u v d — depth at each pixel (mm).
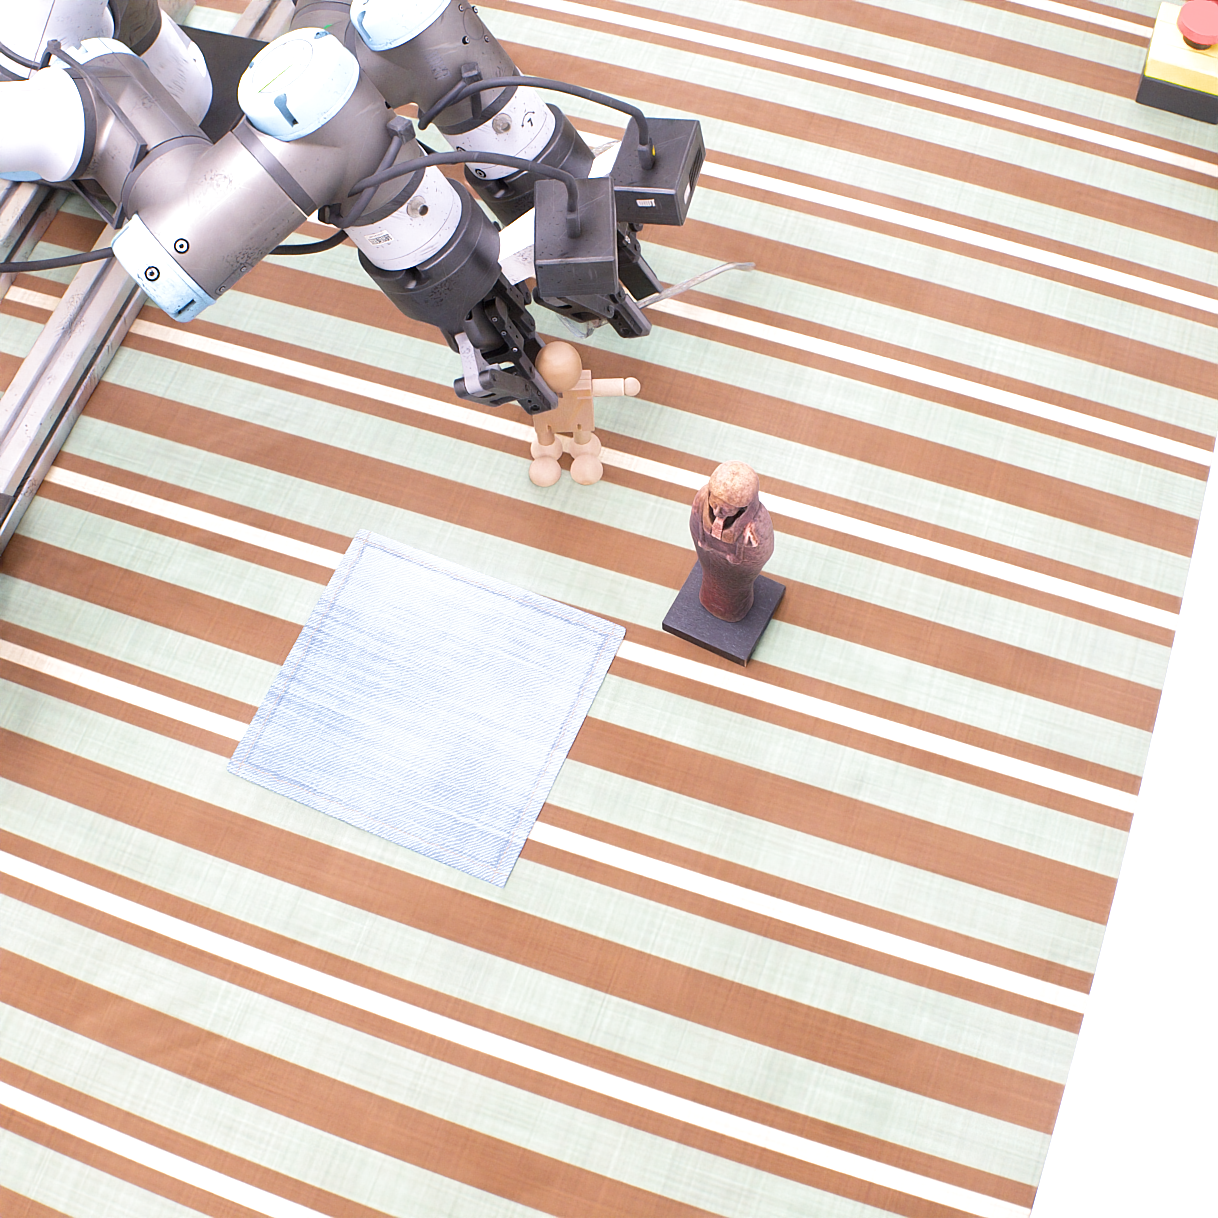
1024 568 1098
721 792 1036
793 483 1130
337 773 1046
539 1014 979
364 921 1005
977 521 1115
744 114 1276
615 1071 963
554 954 994
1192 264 1206
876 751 1045
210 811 1038
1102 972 954
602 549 1112
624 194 1009
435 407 1164
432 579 1104
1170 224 1222
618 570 1105
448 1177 938
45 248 1239
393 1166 941
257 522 1128
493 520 1123
